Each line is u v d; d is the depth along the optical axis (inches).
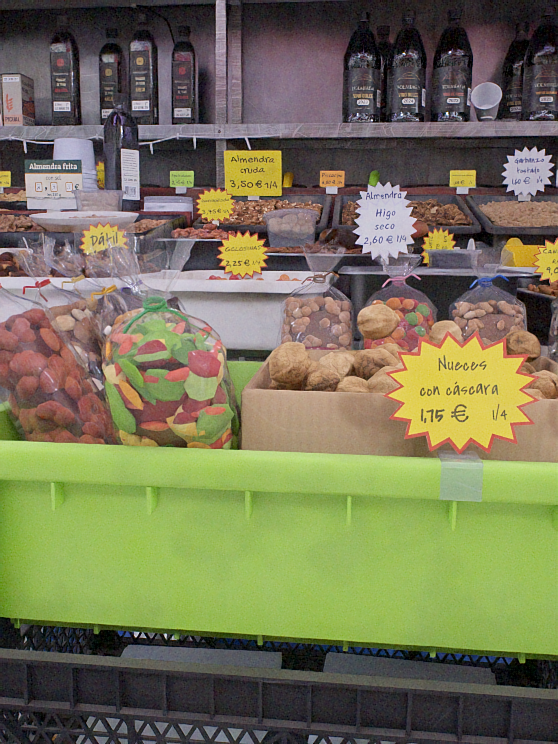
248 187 76.18
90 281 36.32
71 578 20.87
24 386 22.62
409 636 20.13
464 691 19.18
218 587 20.41
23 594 21.19
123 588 20.76
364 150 89.22
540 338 43.34
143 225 60.33
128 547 20.39
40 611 21.28
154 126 79.50
